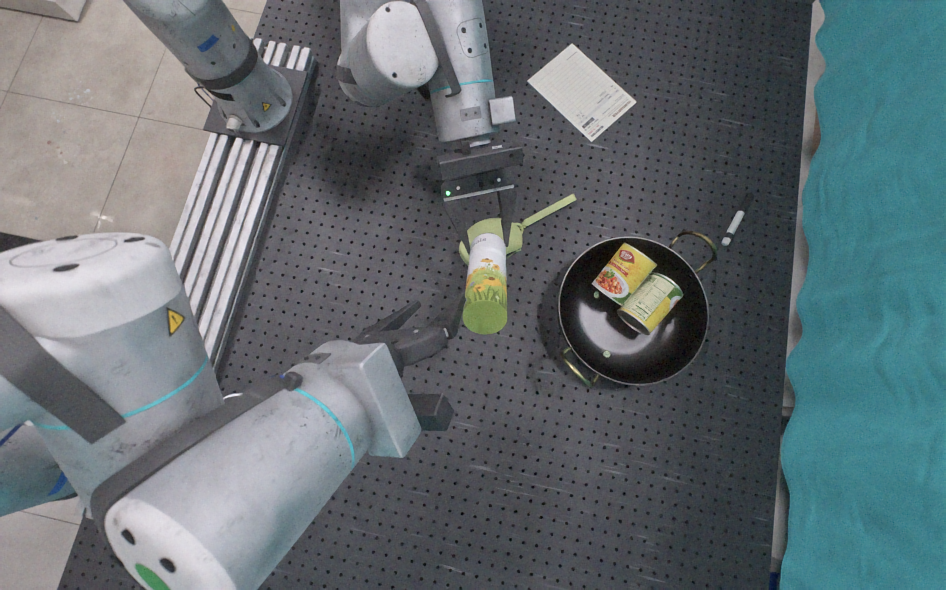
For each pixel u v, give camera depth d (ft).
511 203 2.252
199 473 0.798
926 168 2.133
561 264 2.871
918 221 2.169
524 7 3.251
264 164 2.892
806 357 2.595
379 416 1.080
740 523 2.568
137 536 0.715
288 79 2.965
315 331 2.828
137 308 0.798
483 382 2.726
